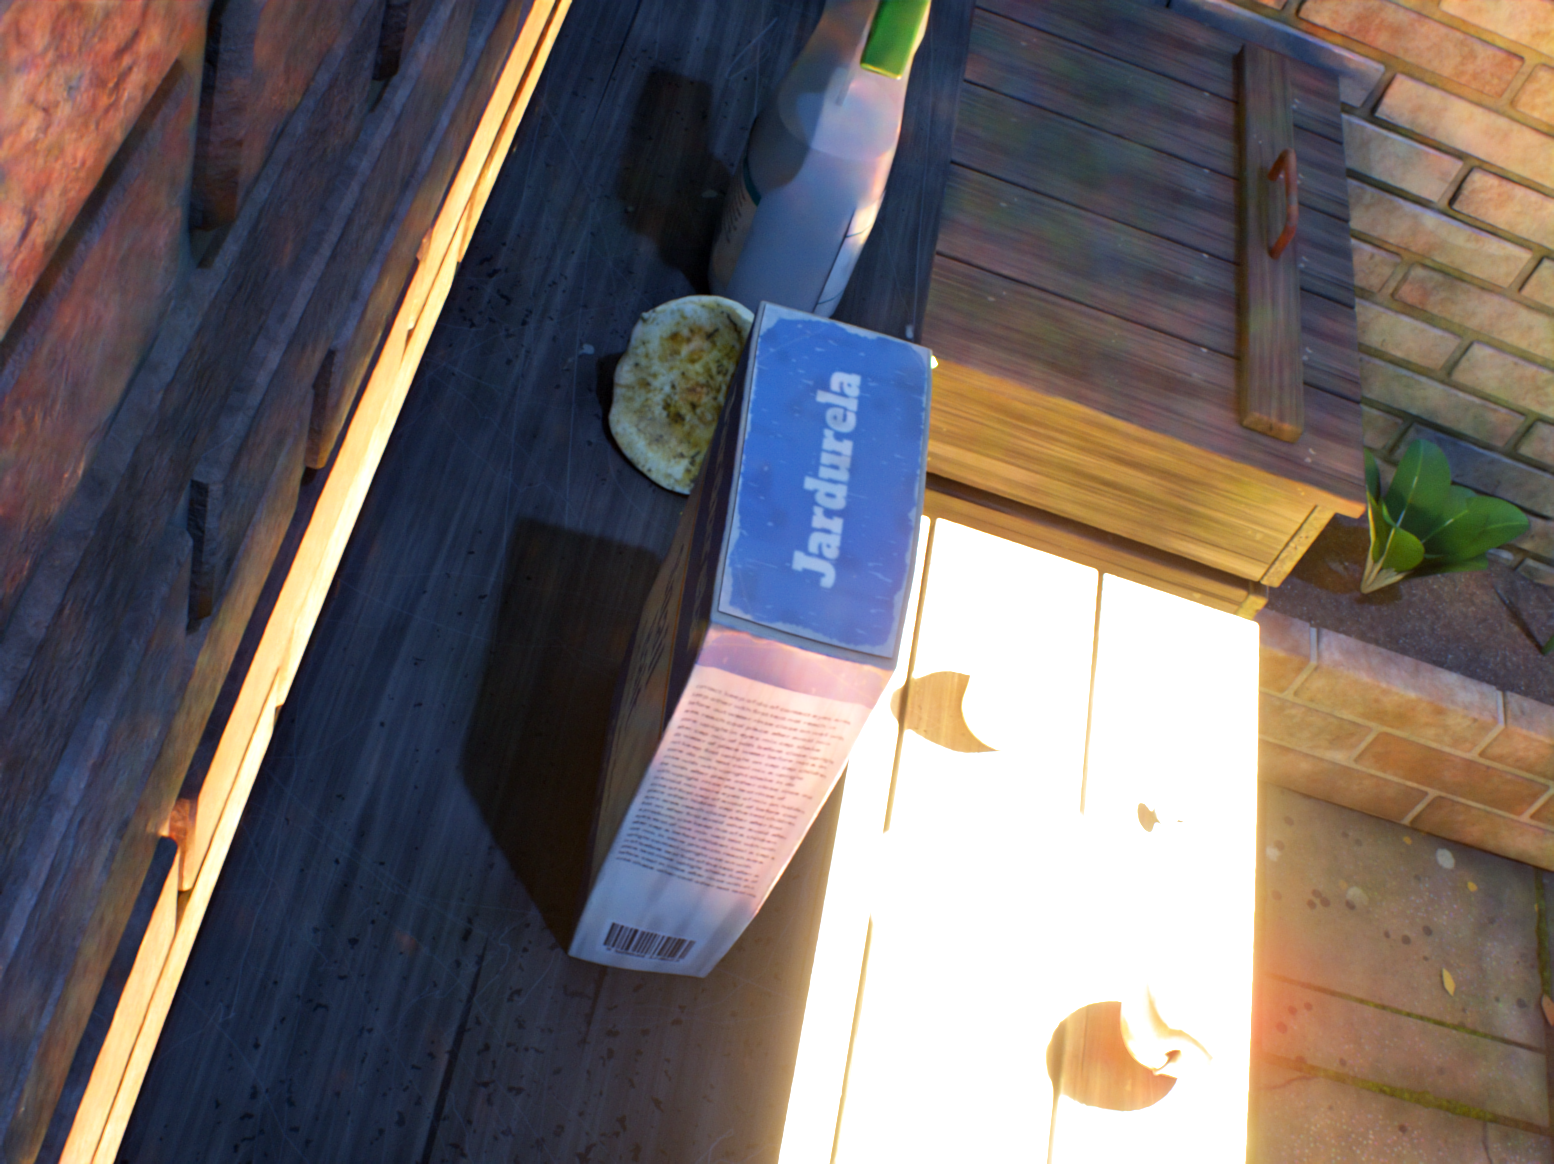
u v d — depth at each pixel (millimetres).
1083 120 1739
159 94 300
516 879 560
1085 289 1596
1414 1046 2207
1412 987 2256
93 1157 553
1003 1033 1121
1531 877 2409
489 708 591
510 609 615
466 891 553
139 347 331
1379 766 2312
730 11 830
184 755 520
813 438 464
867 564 445
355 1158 498
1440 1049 2214
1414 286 2145
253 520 523
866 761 1209
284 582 602
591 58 786
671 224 739
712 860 500
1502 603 2400
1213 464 1533
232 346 414
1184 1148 1107
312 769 562
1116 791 1248
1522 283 2119
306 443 600
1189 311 1618
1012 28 1795
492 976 540
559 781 583
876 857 1171
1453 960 2296
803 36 833
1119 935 1183
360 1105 507
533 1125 517
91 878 425
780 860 496
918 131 815
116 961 512
